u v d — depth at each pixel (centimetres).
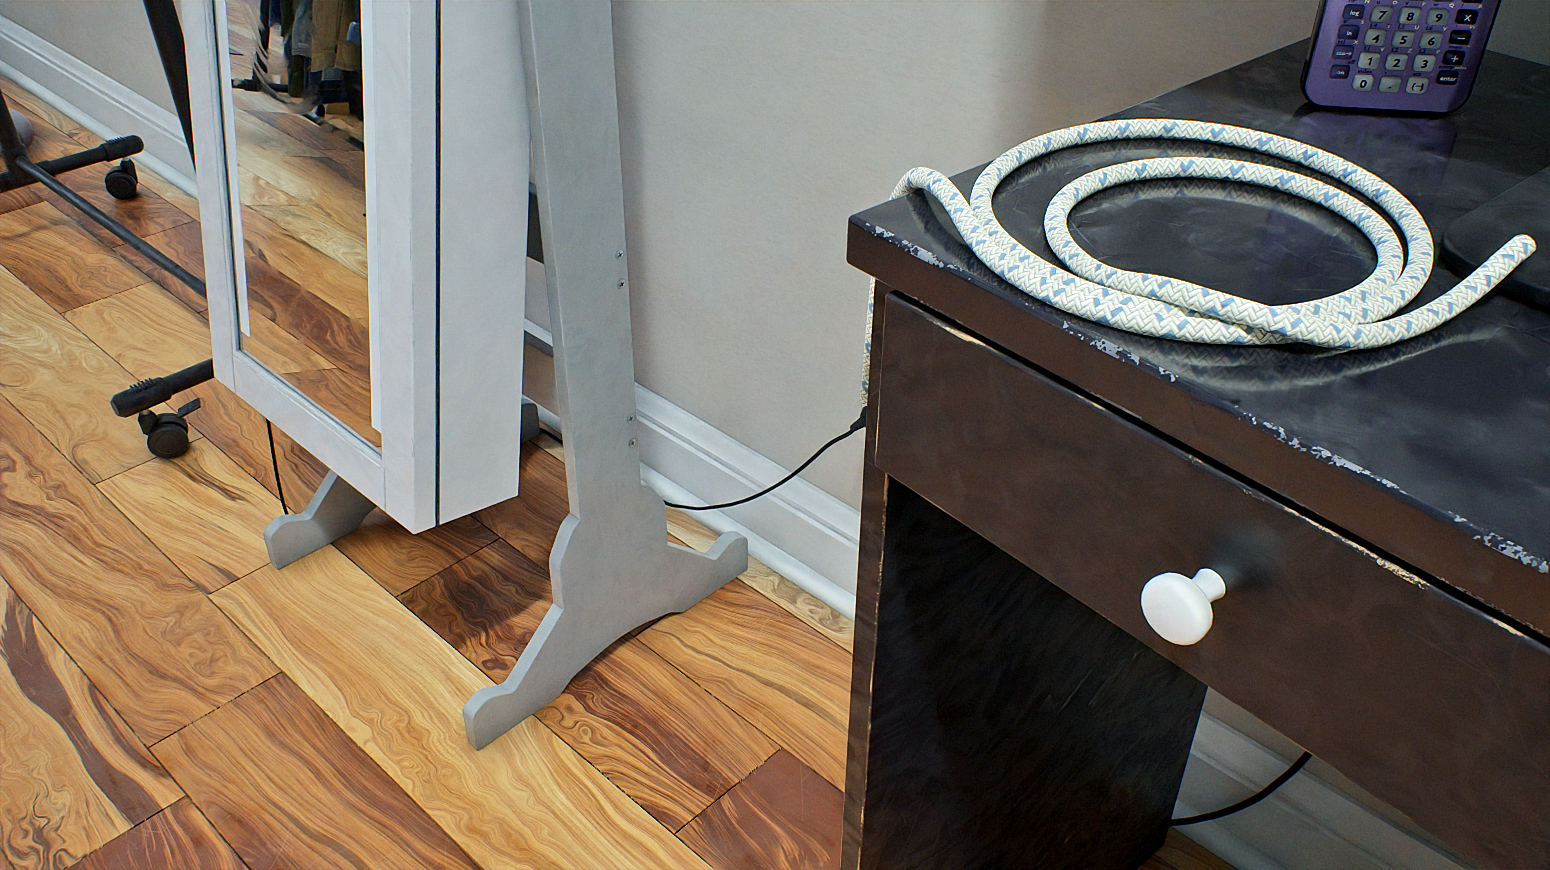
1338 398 47.3
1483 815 45.1
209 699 140.2
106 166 250.1
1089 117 104.4
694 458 162.2
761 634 148.4
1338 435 45.5
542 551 159.9
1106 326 51.4
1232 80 72.9
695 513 164.5
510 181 110.3
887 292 61.2
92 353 196.1
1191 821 124.3
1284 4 90.0
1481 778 44.6
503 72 105.3
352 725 137.3
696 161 140.5
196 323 203.3
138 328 202.0
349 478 124.5
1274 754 118.2
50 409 184.2
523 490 169.7
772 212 135.4
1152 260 55.8
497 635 148.2
